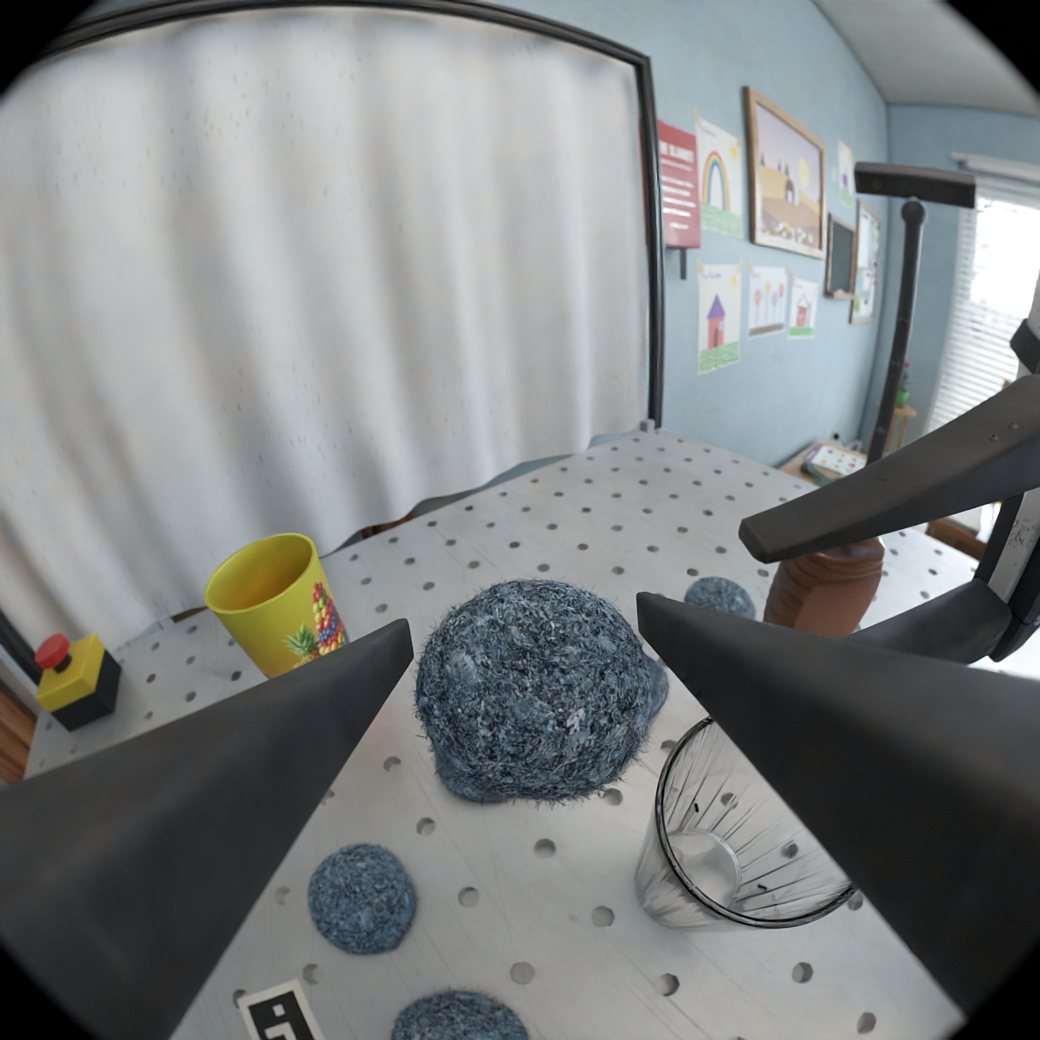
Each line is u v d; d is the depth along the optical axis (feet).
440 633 0.364
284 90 0.762
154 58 0.484
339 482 1.512
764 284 3.303
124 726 0.838
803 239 3.403
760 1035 0.283
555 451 2.052
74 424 0.840
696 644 0.242
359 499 1.595
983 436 0.204
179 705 0.925
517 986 0.427
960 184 0.564
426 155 1.118
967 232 3.828
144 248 0.786
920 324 5.551
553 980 0.432
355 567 1.437
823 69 2.525
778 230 3.081
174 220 0.816
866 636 0.351
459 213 1.308
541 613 0.345
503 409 1.823
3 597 0.786
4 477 0.702
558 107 1.225
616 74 1.286
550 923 0.520
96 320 0.756
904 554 1.158
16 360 0.650
